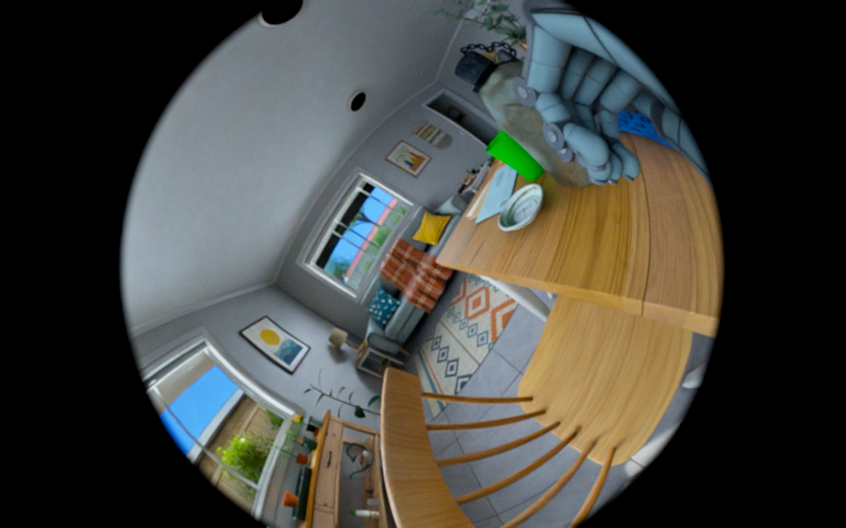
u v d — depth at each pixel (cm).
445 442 74.1
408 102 247.9
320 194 236.6
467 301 163.1
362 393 153.7
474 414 76.5
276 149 100.2
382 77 136.5
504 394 71.1
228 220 87.7
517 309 102.3
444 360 138.1
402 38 79.0
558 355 29.4
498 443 50.3
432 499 5.5
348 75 95.0
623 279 7.0
